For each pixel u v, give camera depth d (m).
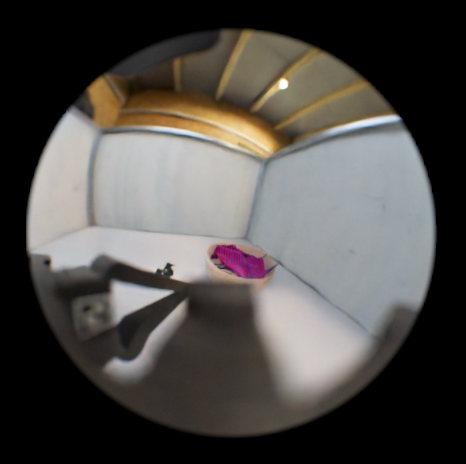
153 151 0.350
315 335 0.105
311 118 0.693
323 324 0.125
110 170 0.268
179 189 0.485
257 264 0.349
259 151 1.245
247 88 0.509
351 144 0.123
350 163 0.150
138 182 0.376
